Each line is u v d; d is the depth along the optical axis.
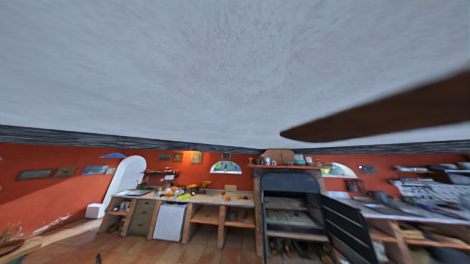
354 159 2.385
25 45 0.199
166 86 0.311
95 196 2.582
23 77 0.283
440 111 0.089
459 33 0.171
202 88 0.318
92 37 0.184
